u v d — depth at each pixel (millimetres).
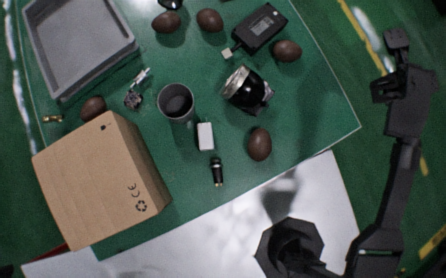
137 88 687
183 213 662
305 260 640
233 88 613
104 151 469
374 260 361
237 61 712
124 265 739
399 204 364
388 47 442
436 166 1553
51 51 673
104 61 623
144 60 696
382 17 1640
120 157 470
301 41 732
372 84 490
